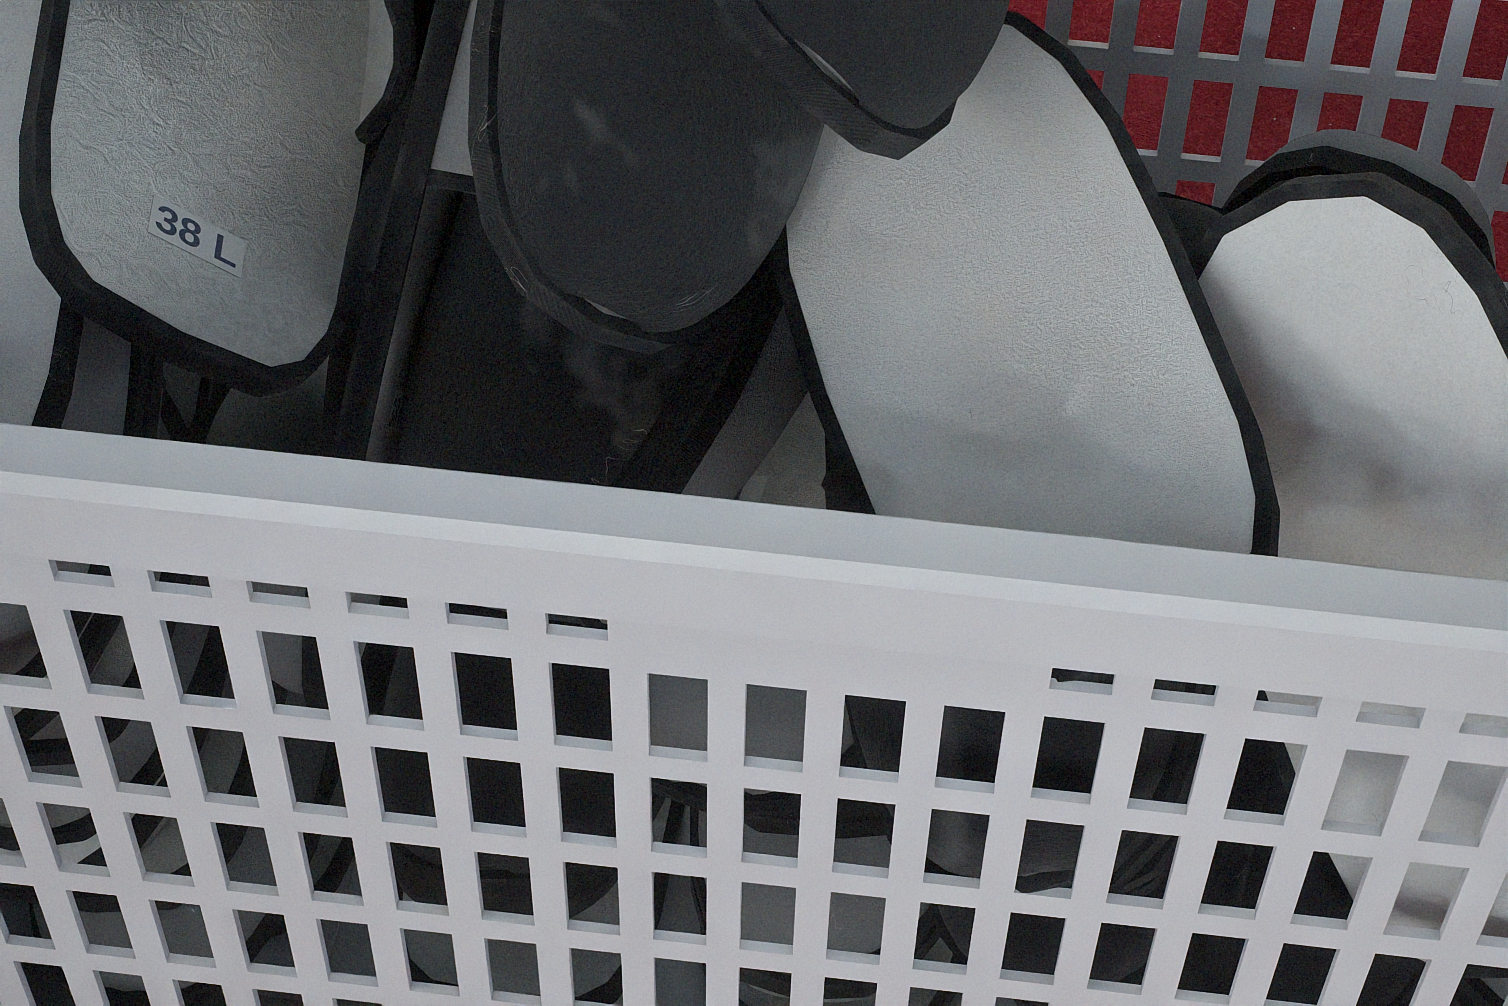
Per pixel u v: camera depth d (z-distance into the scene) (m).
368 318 0.936
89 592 0.841
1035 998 0.963
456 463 0.956
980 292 0.904
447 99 0.934
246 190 0.940
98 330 0.937
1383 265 0.869
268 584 1.026
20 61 0.937
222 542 0.778
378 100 0.985
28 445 0.779
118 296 0.879
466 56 0.934
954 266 0.913
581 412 0.938
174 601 0.840
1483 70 1.686
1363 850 0.868
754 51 0.834
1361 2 1.726
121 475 0.773
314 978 1.013
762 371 0.971
